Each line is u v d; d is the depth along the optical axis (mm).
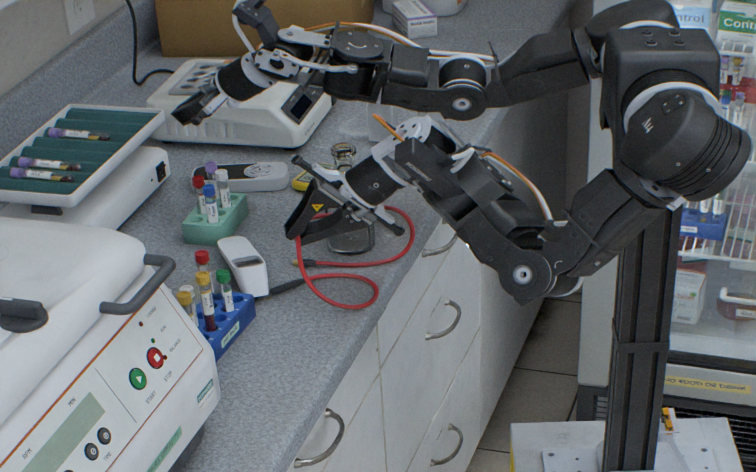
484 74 1712
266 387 1532
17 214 1773
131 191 1827
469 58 1710
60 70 2099
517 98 1684
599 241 1443
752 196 2712
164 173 1904
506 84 1669
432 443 2261
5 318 1186
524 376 2968
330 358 1570
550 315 3151
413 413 2106
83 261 1266
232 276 1723
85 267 1260
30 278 1248
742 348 2550
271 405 1505
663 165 1365
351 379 1770
